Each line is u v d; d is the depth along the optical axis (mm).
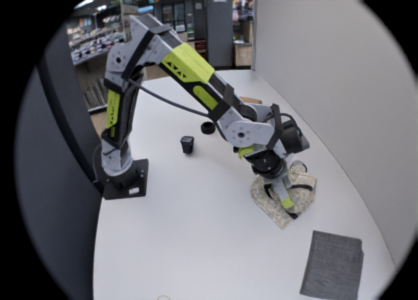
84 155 566
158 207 472
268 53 969
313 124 708
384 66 295
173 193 506
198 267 360
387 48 260
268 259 370
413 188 263
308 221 433
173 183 531
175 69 251
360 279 288
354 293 263
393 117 314
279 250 384
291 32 678
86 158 579
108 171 450
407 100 254
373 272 292
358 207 446
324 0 396
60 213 376
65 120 451
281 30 753
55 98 388
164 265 358
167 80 1133
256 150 354
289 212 440
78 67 1852
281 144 321
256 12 942
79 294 311
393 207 331
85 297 331
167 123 754
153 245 393
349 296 260
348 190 494
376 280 272
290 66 780
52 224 324
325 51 515
